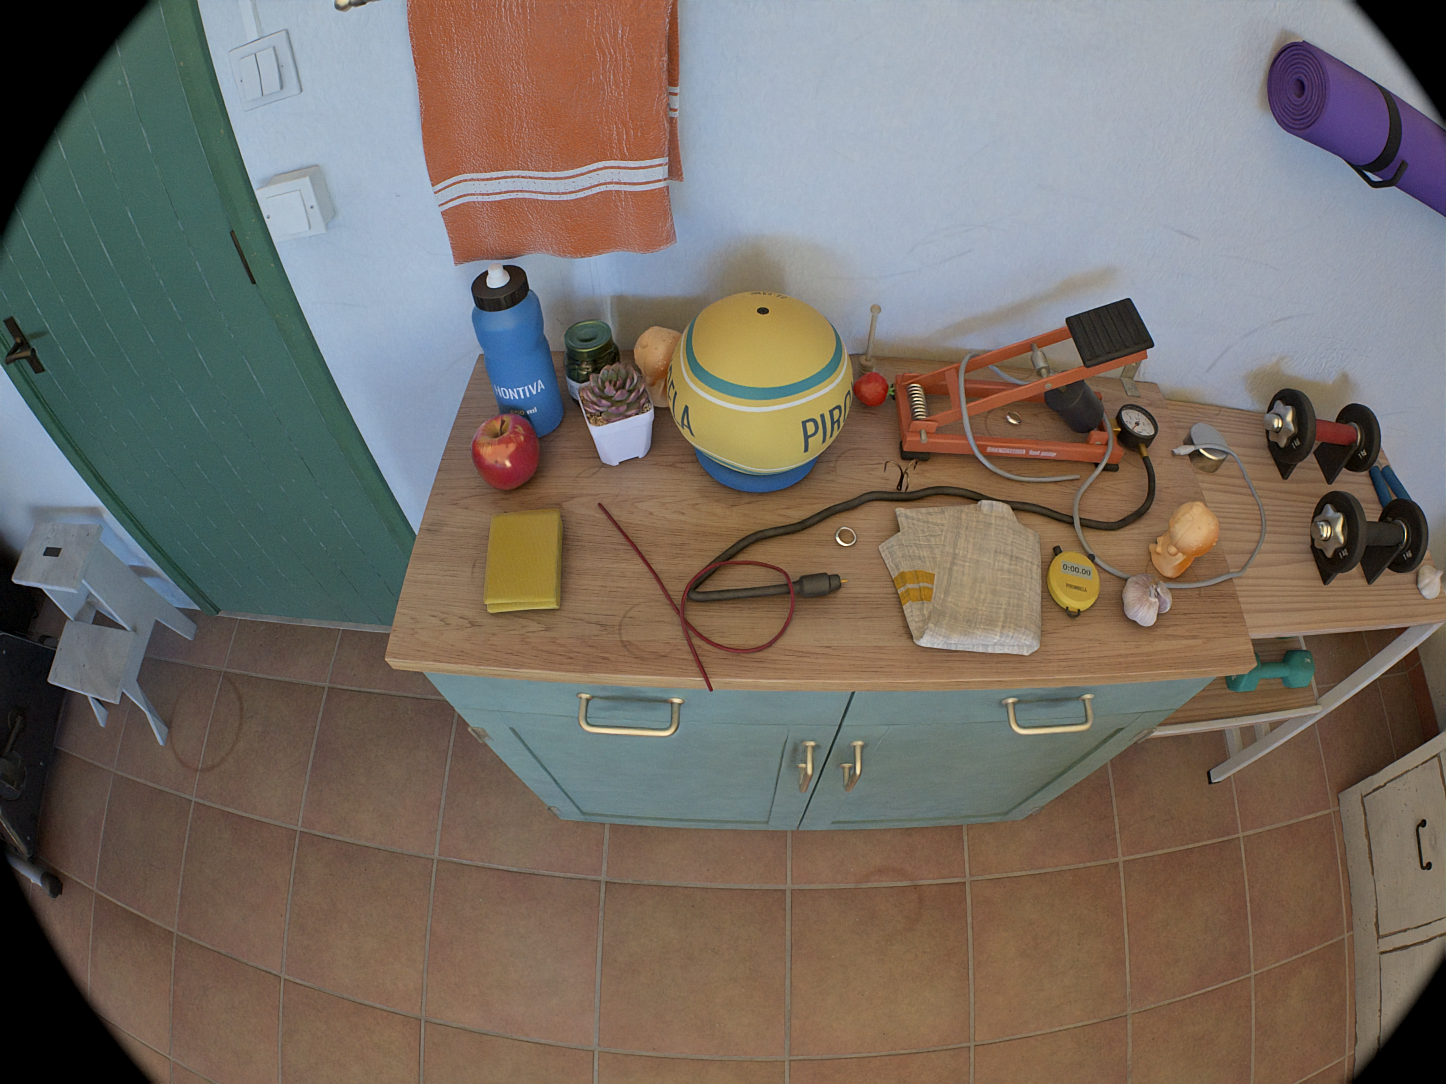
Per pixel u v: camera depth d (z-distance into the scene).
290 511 1.200
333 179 0.654
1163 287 0.770
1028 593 0.688
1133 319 0.682
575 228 0.653
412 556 0.722
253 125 0.568
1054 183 0.673
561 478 0.782
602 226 0.661
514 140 0.573
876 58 0.573
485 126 0.561
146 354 0.835
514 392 0.744
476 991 1.150
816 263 0.789
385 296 0.808
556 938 1.230
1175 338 0.836
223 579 1.436
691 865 1.329
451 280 0.796
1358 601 0.739
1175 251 0.722
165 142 0.550
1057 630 0.691
